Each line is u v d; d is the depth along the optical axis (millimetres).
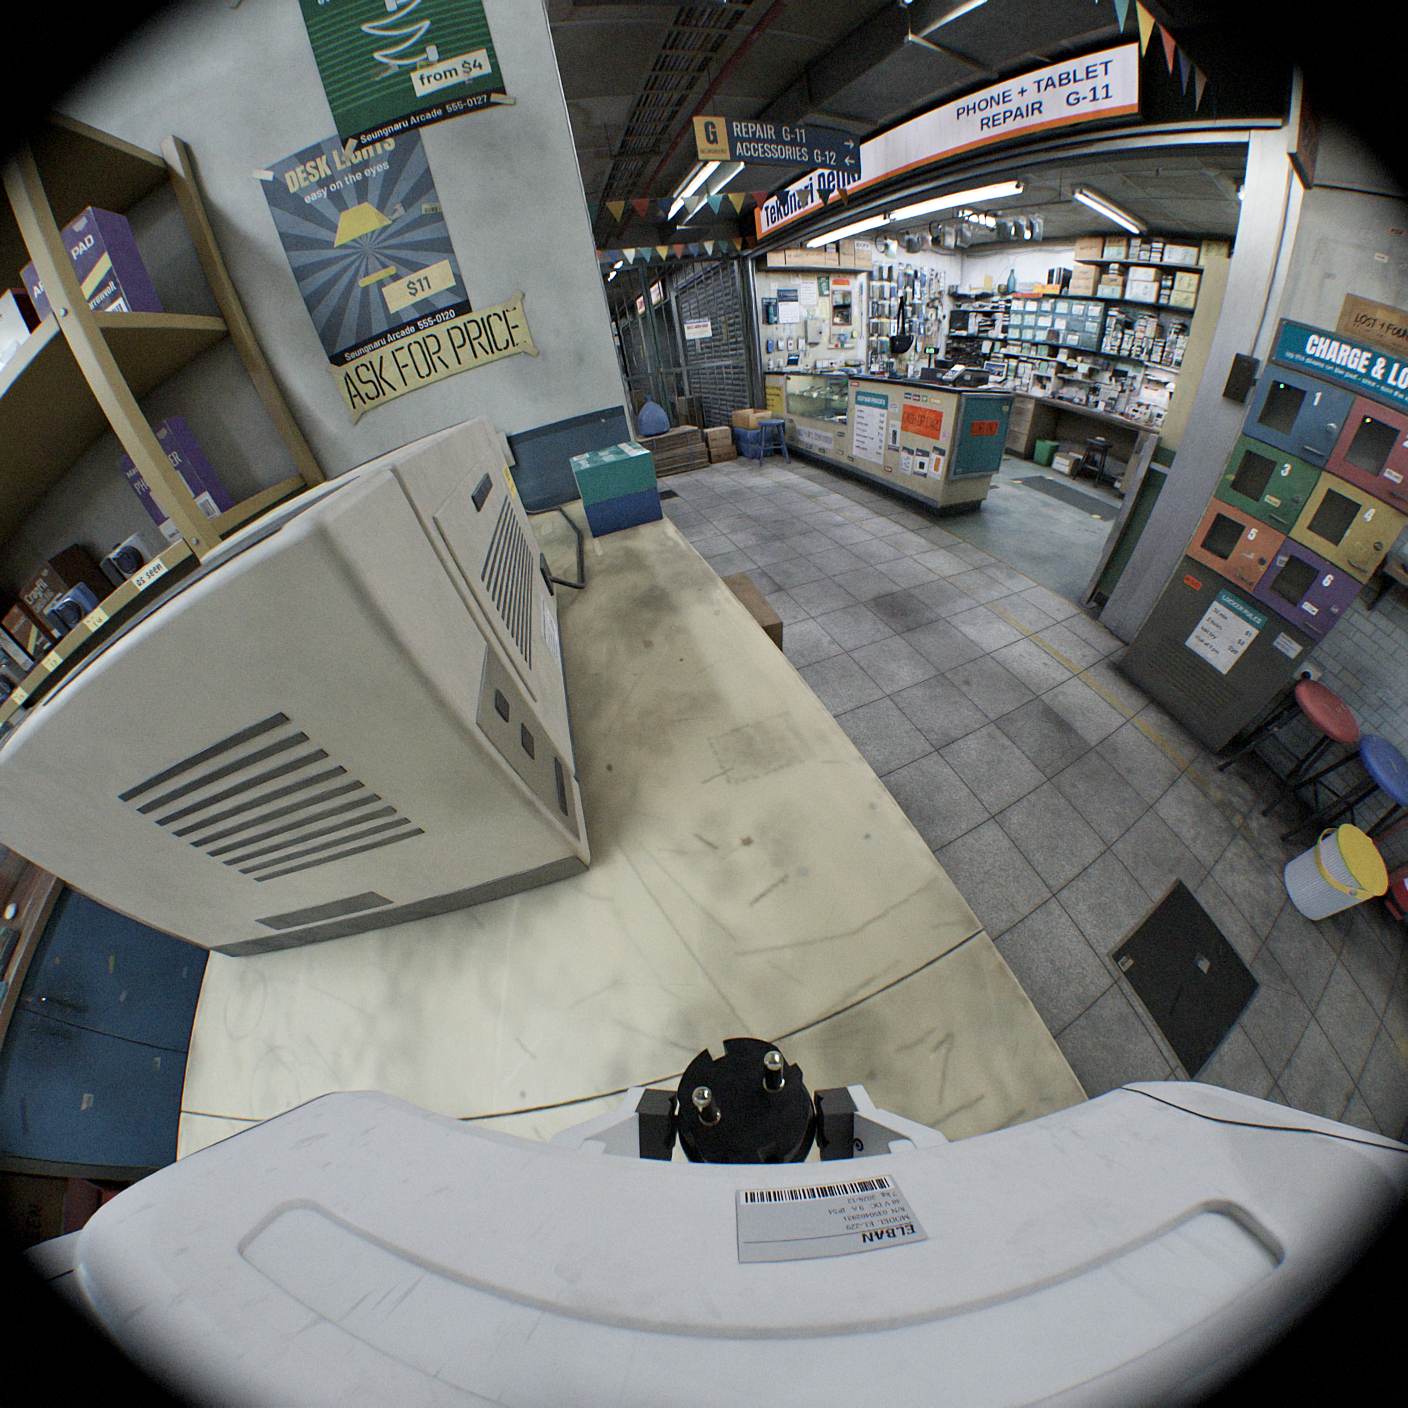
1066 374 2968
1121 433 2698
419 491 148
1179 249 1179
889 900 209
